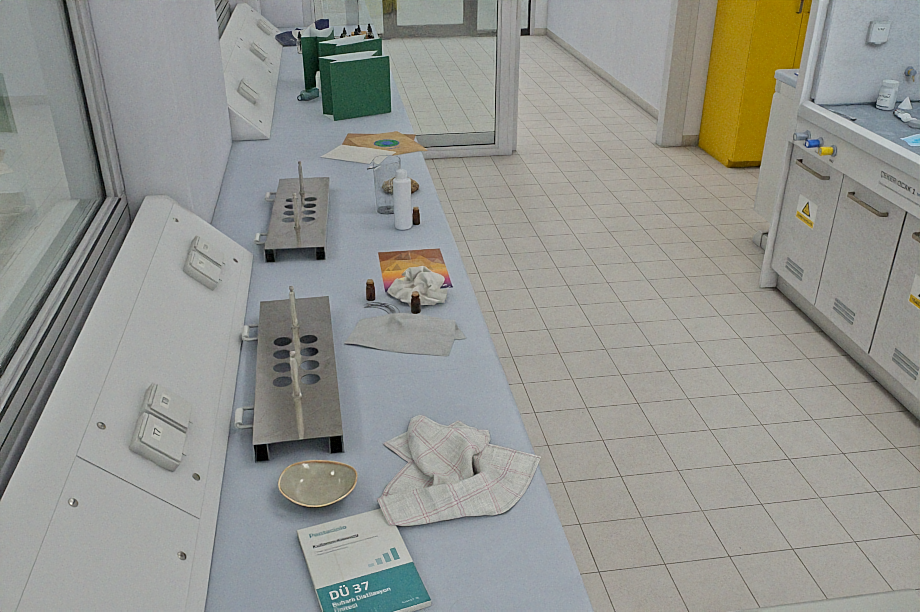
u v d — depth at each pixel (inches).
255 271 85.52
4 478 49.99
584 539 100.99
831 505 106.17
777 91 164.17
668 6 244.54
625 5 278.93
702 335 143.59
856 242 130.36
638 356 137.64
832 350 139.19
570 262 169.25
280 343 72.95
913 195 114.66
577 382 130.92
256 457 59.19
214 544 51.75
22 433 53.23
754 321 147.84
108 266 75.87
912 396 123.00
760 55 204.34
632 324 146.98
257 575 49.52
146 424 53.86
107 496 48.14
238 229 95.07
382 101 136.25
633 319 148.55
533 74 312.78
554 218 189.63
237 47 153.12
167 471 53.42
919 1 135.19
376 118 134.72
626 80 283.11
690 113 231.84
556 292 157.72
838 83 139.70
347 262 87.36
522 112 267.05
